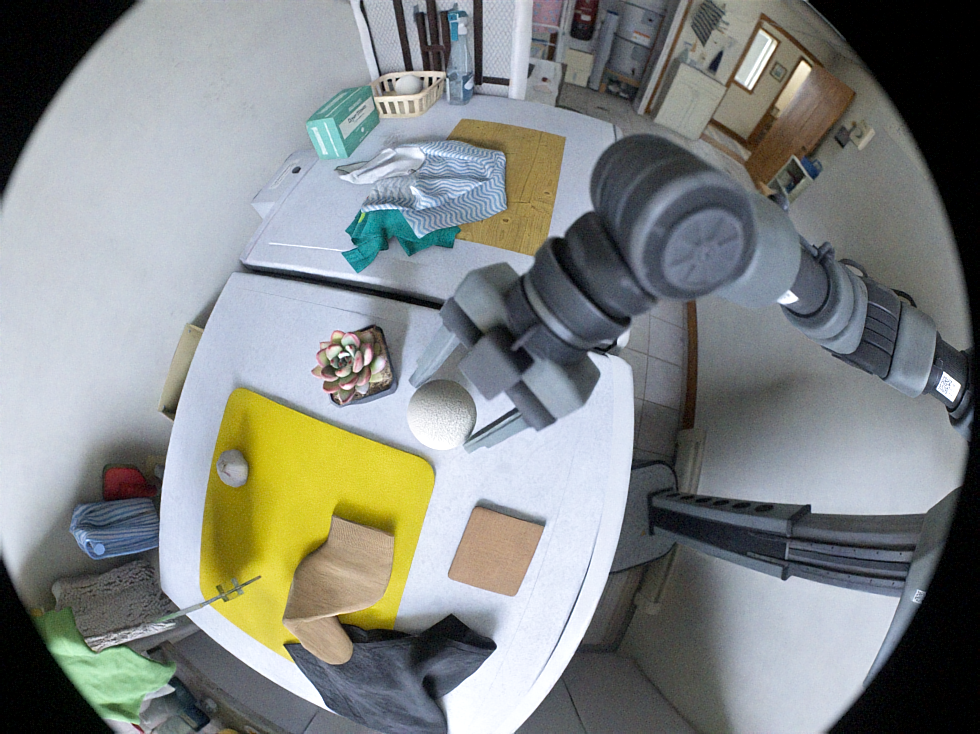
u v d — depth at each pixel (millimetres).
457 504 314
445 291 387
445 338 226
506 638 268
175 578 259
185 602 248
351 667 234
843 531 178
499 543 298
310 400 344
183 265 370
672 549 981
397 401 343
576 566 293
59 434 128
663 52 1217
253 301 383
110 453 249
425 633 267
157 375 366
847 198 266
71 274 125
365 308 376
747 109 1733
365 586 276
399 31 385
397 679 231
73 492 142
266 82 316
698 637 589
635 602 1012
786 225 76
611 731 390
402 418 338
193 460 319
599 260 118
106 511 194
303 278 449
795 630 237
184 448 323
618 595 1069
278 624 258
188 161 271
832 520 229
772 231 77
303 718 308
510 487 319
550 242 142
